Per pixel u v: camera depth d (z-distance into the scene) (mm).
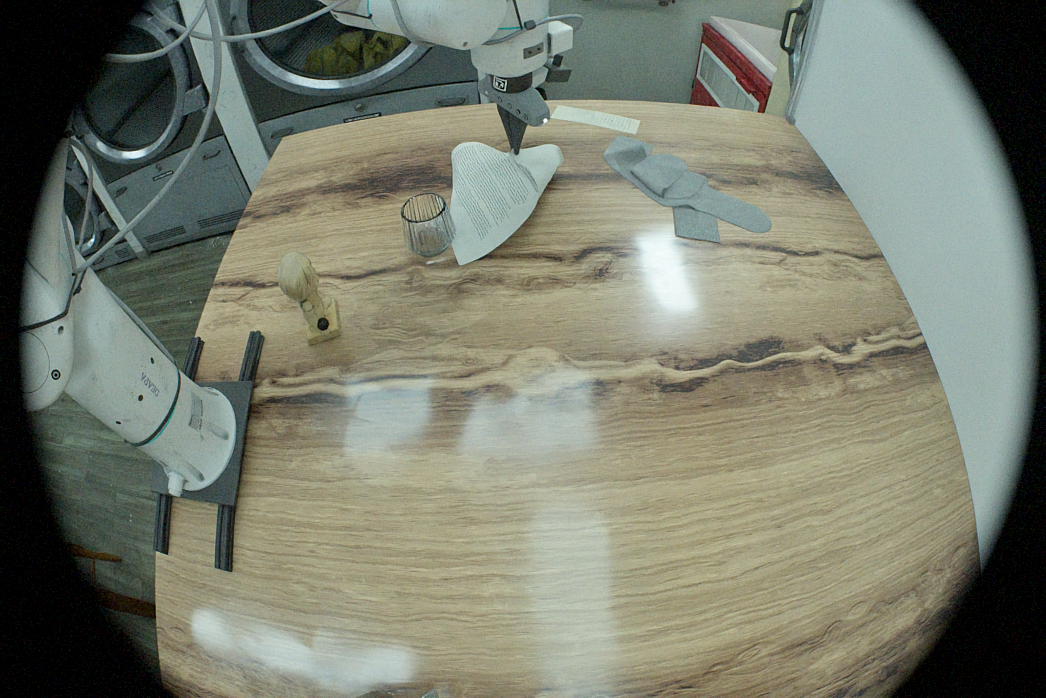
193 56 1230
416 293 685
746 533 484
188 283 1946
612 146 876
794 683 362
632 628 433
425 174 840
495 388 600
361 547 487
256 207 825
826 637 390
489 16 386
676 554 478
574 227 752
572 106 970
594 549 487
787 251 726
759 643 404
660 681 393
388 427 571
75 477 1317
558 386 600
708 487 519
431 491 527
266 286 705
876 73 602
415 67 1554
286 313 673
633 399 587
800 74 861
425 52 1460
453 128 928
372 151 897
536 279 694
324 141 939
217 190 1850
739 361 612
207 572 446
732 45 1550
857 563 438
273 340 646
